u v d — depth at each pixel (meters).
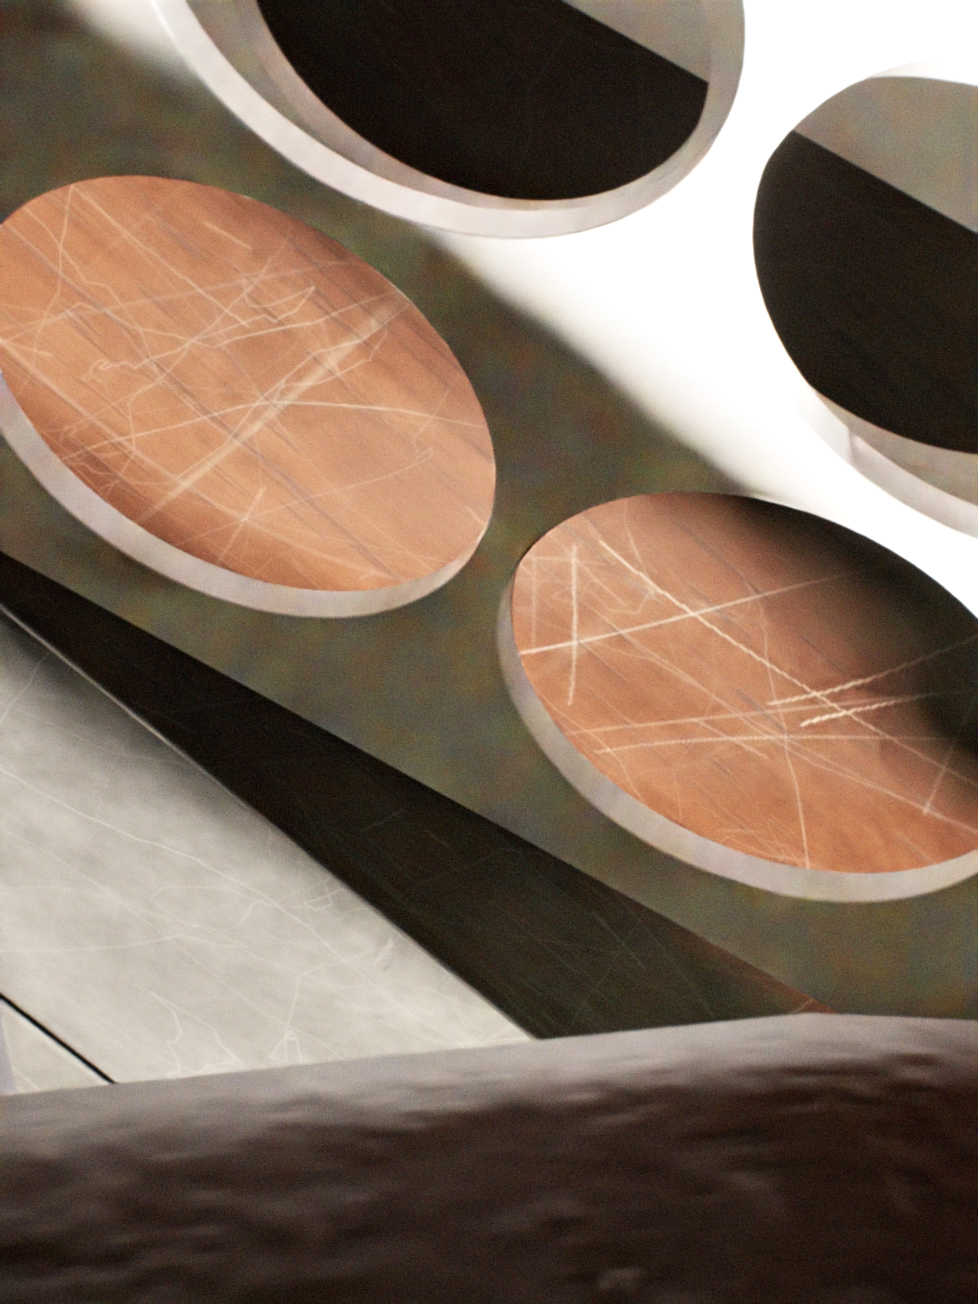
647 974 0.438
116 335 0.391
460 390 0.378
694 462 0.242
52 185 0.246
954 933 0.267
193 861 0.499
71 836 0.505
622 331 0.236
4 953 0.532
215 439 0.398
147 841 0.499
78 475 0.410
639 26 0.329
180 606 0.272
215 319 0.384
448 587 0.260
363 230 0.238
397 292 0.372
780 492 0.241
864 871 0.410
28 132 0.243
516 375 0.242
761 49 0.216
